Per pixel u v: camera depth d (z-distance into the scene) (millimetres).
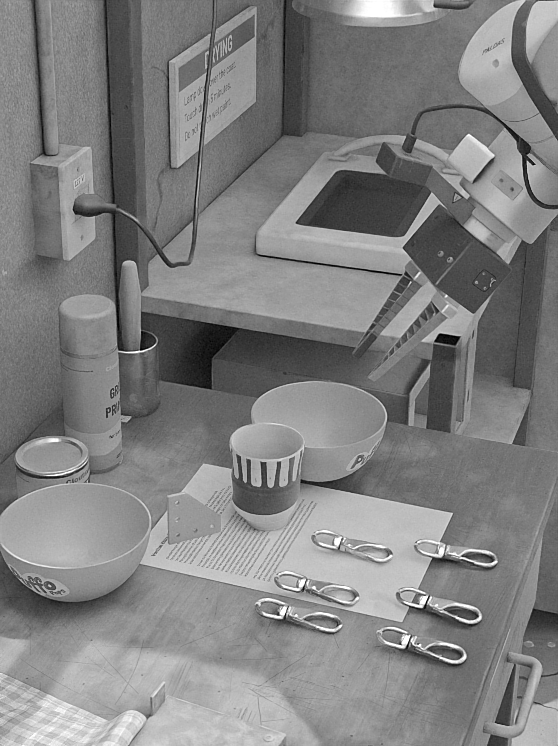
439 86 2500
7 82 1633
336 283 2029
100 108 1866
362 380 2157
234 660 1453
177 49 2067
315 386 1795
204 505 1619
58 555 1581
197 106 2139
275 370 2181
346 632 1494
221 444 1810
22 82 1665
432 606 1516
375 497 1712
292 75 2505
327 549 1618
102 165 1899
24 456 1635
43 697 1400
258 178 2373
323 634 1491
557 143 1406
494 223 1538
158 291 1999
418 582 1568
